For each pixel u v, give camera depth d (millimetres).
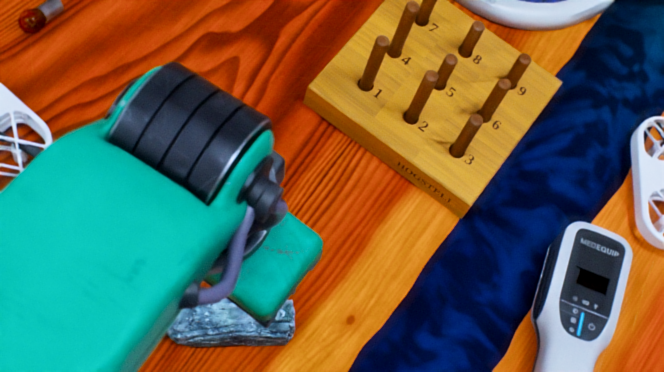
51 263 329
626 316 957
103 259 336
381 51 906
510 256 962
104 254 337
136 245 342
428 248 952
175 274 341
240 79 990
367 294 924
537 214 984
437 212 968
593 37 1078
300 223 496
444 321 926
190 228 353
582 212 993
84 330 319
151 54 985
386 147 955
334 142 980
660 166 986
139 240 344
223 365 878
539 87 1002
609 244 920
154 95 376
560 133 1025
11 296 319
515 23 1056
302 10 1033
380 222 954
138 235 345
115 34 988
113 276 333
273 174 469
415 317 923
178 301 355
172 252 345
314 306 912
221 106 382
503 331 931
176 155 371
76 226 340
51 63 964
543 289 920
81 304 324
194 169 371
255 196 388
